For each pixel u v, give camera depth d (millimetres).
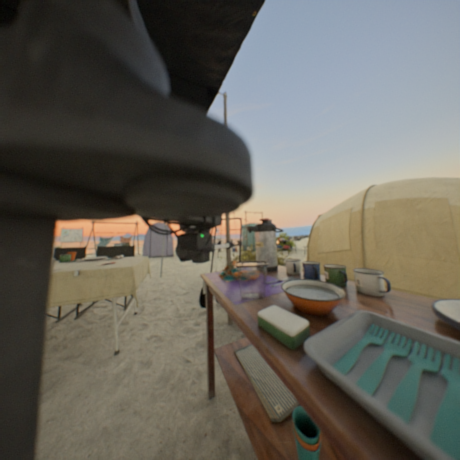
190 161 69
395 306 368
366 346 237
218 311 1694
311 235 3246
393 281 1830
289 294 375
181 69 1393
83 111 52
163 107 65
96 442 540
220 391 757
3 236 88
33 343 95
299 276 727
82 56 54
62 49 53
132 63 67
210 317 783
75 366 901
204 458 502
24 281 95
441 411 133
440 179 1870
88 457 497
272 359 239
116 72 58
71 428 581
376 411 137
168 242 7306
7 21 967
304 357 229
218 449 526
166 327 1373
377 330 266
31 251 99
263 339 279
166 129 65
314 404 163
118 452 514
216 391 756
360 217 2371
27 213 99
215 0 785
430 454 97
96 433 569
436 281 1500
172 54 1205
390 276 1863
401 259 1786
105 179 79
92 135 52
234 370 646
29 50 50
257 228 922
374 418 141
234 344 820
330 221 2935
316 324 318
